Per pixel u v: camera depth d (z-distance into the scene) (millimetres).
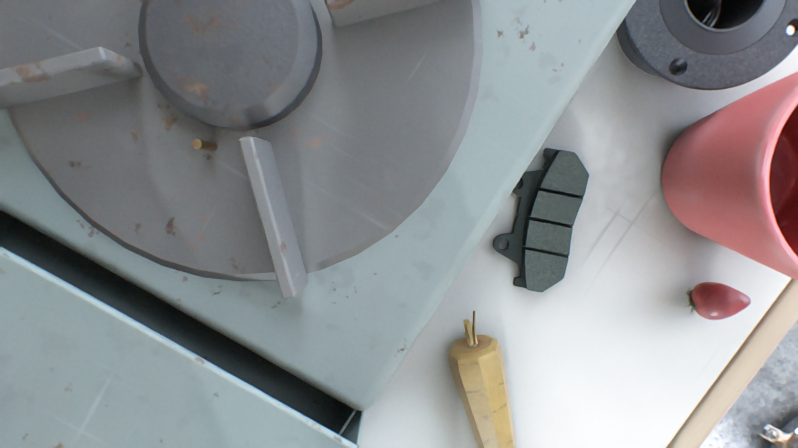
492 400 257
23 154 193
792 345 1163
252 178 168
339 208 193
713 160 208
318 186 193
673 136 269
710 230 229
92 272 260
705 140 221
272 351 203
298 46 172
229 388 186
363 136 190
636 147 269
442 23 184
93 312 182
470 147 192
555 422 289
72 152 191
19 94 177
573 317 281
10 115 191
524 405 287
